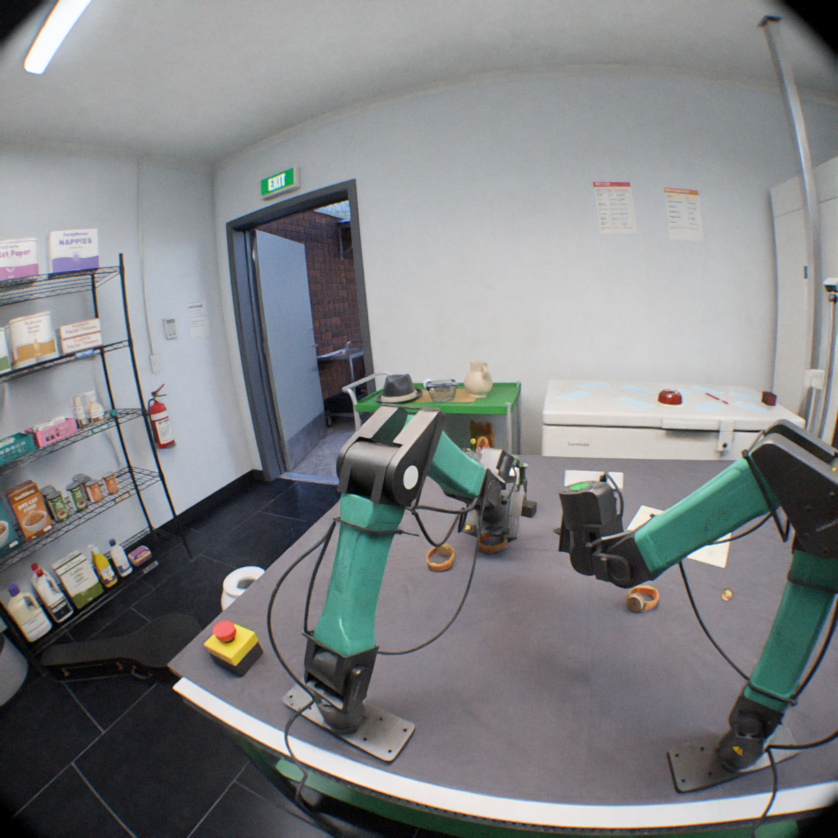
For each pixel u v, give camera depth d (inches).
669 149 55.24
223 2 28.95
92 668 42.14
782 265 49.83
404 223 82.08
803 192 32.79
